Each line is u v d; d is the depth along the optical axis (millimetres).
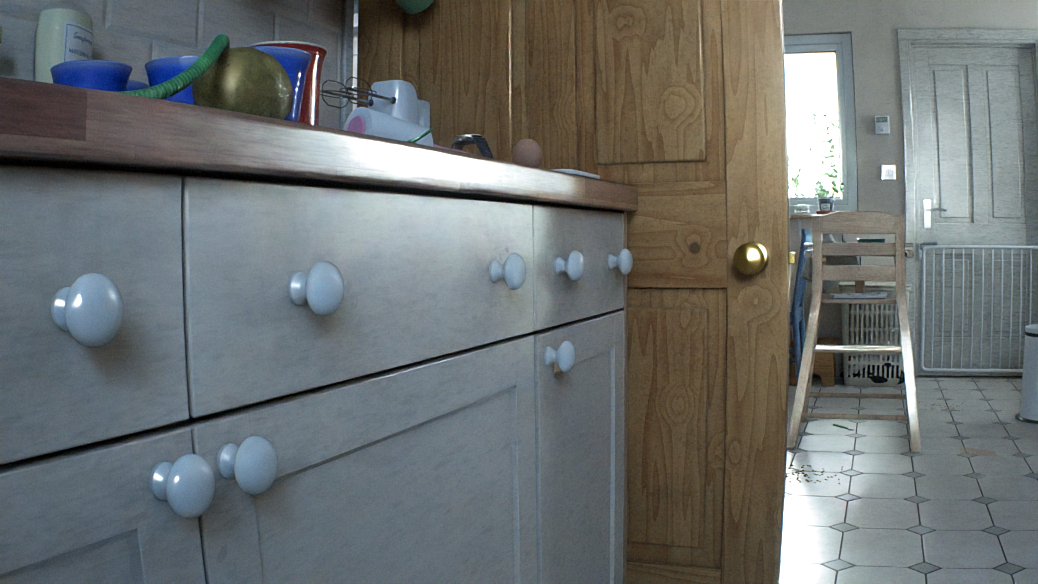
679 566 1537
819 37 5112
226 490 572
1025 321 4763
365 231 740
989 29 4657
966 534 2229
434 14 1670
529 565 1088
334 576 700
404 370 808
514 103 1624
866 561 2111
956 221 4912
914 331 4942
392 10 1699
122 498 481
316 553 678
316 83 853
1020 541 2113
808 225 5164
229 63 643
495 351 991
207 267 559
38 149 402
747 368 1476
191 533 537
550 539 1146
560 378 1194
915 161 4900
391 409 781
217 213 567
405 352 804
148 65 752
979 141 4819
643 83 1524
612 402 1422
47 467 428
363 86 1730
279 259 632
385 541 778
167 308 523
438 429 876
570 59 1567
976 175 4839
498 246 996
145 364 505
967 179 4872
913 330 4941
